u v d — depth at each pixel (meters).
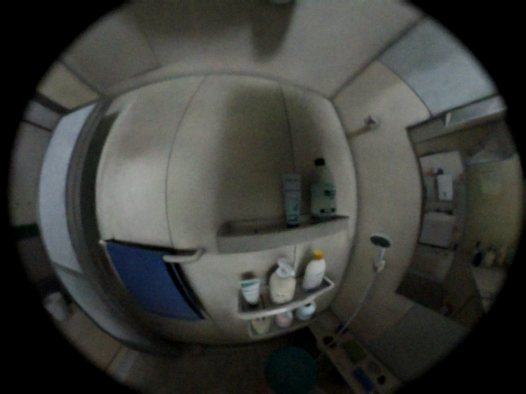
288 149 0.302
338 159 0.365
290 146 0.304
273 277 0.216
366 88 0.180
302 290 0.241
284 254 0.285
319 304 0.338
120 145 0.141
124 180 0.157
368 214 0.330
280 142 0.296
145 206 0.184
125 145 0.150
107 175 0.125
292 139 0.308
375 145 0.268
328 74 0.225
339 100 0.351
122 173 0.153
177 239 0.208
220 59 0.158
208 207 0.237
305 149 0.320
